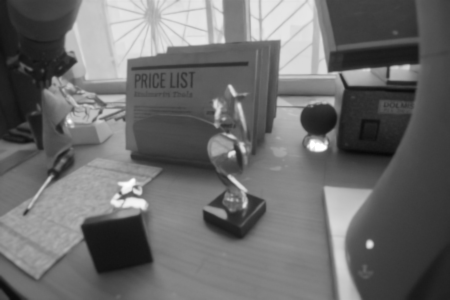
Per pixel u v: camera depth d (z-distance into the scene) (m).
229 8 0.924
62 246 0.285
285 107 0.816
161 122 0.463
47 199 0.386
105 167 0.485
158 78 0.492
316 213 0.323
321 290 0.219
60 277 0.246
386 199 0.196
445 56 0.135
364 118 0.431
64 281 0.241
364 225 0.218
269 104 0.563
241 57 0.425
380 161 0.436
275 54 0.546
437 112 0.146
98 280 0.244
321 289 0.220
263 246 0.278
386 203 0.194
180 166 0.476
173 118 0.448
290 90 0.973
